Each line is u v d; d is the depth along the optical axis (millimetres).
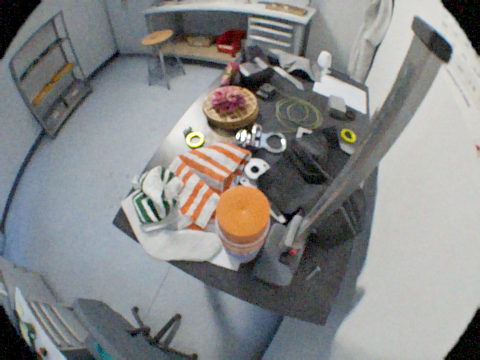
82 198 1521
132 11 1811
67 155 1750
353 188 161
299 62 791
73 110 2112
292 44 1576
